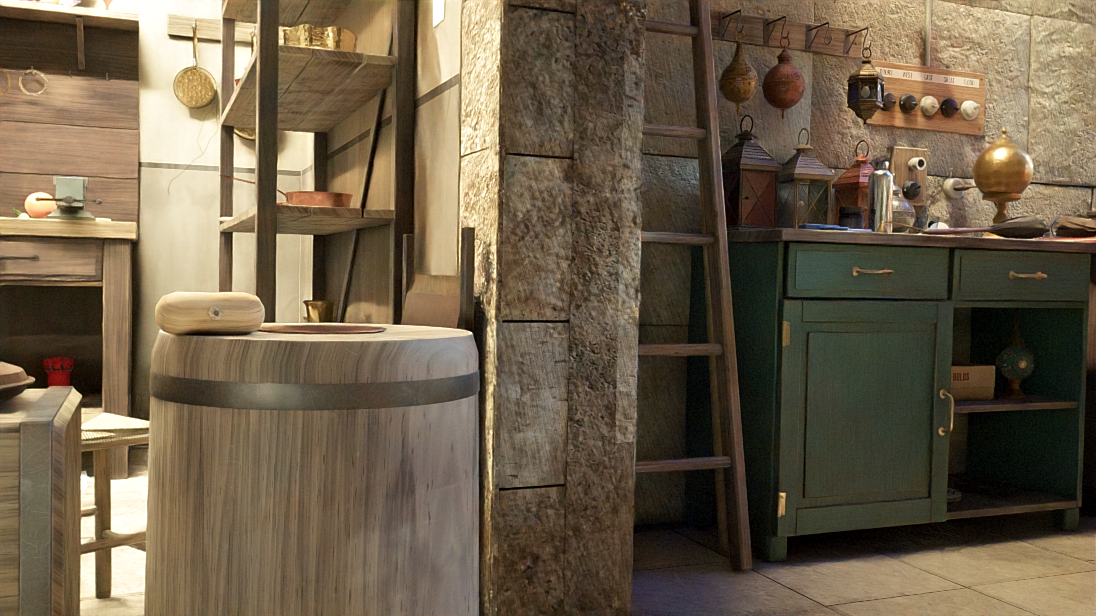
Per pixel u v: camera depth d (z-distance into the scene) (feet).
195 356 4.321
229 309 4.444
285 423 4.219
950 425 8.623
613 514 6.320
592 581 6.281
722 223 8.297
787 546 8.764
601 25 6.164
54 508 4.013
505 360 6.016
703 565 8.128
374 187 9.146
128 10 12.611
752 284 8.453
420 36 7.646
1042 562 8.430
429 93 7.384
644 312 9.249
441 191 7.062
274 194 7.383
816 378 8.220
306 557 4.238
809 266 8.166
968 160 10.672
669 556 8.372
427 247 7.403
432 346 4.545
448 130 6.909
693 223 9.405
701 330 9.224
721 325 8.190
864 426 8.426
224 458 4.253
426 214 7.437
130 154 12.615
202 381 4.289
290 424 4.222
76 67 12.346
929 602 7.309
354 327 5.253
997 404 9.148
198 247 13.031
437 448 4.555
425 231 7.459
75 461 4.704
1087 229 10.149
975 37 10.635
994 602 7.339
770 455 8.191
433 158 7.266
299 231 10.625
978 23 10.652
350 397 4.270
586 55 6.133
